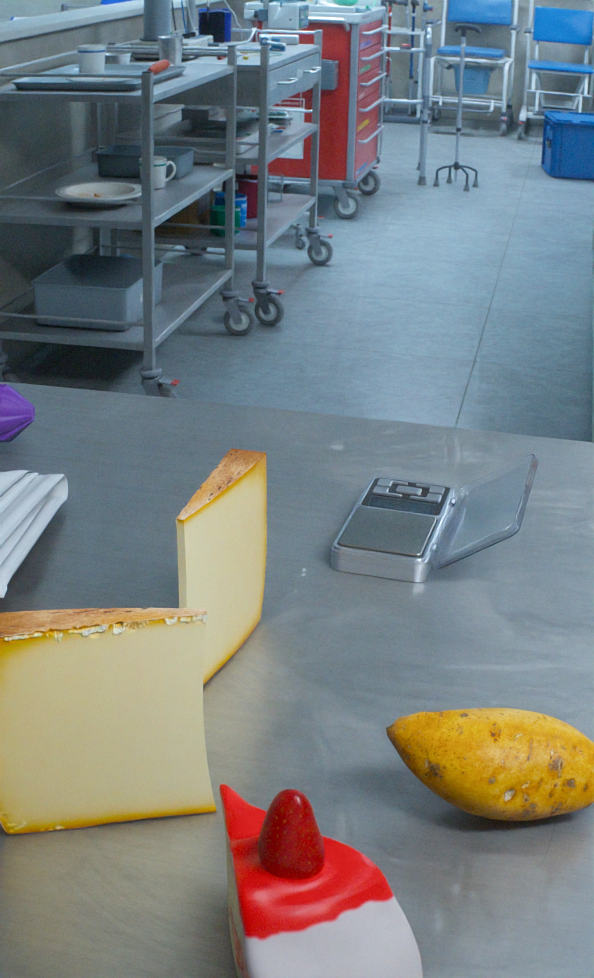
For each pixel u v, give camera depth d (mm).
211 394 3535
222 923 534
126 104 4323
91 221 3140
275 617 775
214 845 582
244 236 4121
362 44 5327
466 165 6993
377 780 630
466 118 8738
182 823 596
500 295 4537
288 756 647
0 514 822
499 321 4242
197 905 544
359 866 476
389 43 8305
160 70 3371
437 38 8548
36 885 551
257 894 461
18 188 3556
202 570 671
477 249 5165
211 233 4125
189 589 663
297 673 719
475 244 5244
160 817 599
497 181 6583
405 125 8344
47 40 3590
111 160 3633
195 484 950
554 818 603
